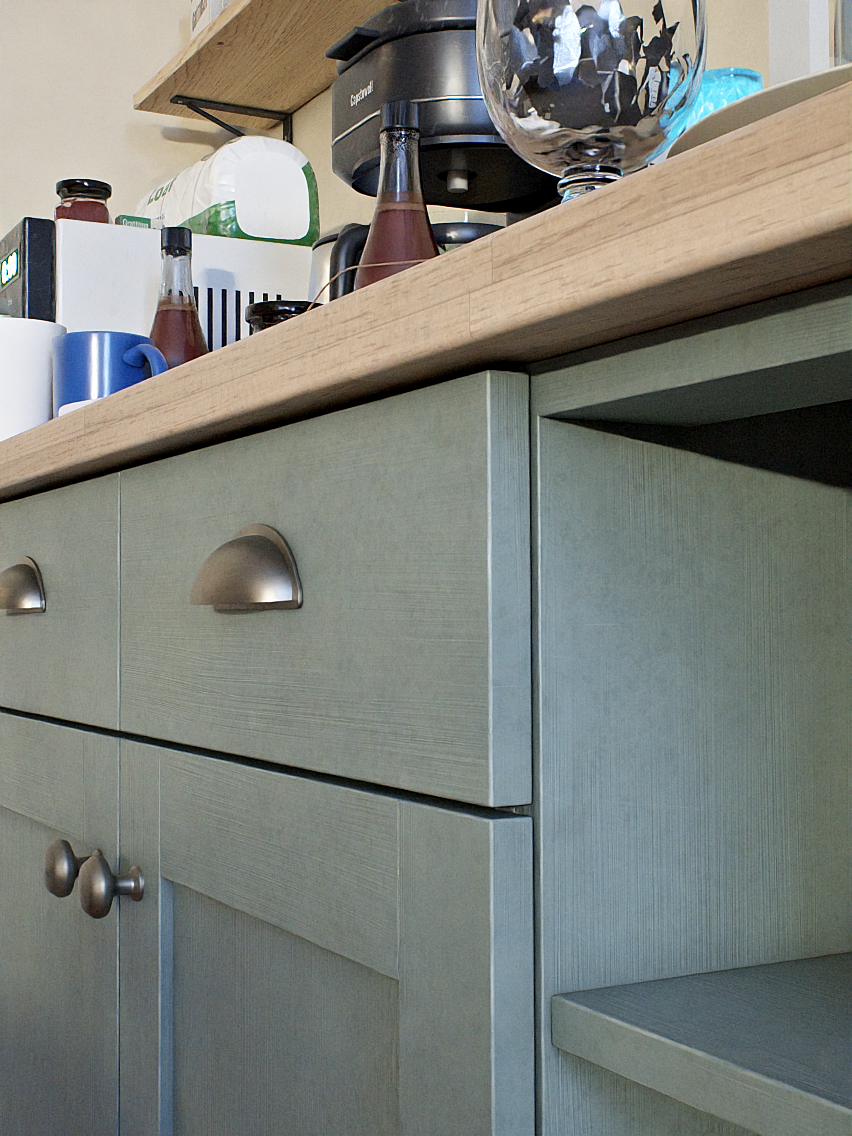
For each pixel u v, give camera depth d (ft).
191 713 2.632
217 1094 2.576
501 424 1.790
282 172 5.171
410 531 1.944
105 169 6.934
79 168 6.878
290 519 2.274
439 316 1.739
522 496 1.801
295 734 2.249
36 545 3.540
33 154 6.782
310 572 2.209
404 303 1.814
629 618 1.860
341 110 3.783
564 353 1.763
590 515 1.838
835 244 1.248
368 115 3.640
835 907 2.000
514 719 1.786
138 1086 2.855
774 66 2.142
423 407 1.918
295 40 5.848
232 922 2.527
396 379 1.951
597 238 1.470
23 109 6.767
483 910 1.777
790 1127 1.432
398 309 1.827
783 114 1.245
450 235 3.613
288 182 5.182
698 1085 1.550
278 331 2.142
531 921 1.787
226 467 2.502
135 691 2.898
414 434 1.938
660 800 1.873
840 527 2.025
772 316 1.453
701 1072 1.546
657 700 1.876
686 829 1.890
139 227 4.737
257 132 7.055
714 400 1.679
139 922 2.861
